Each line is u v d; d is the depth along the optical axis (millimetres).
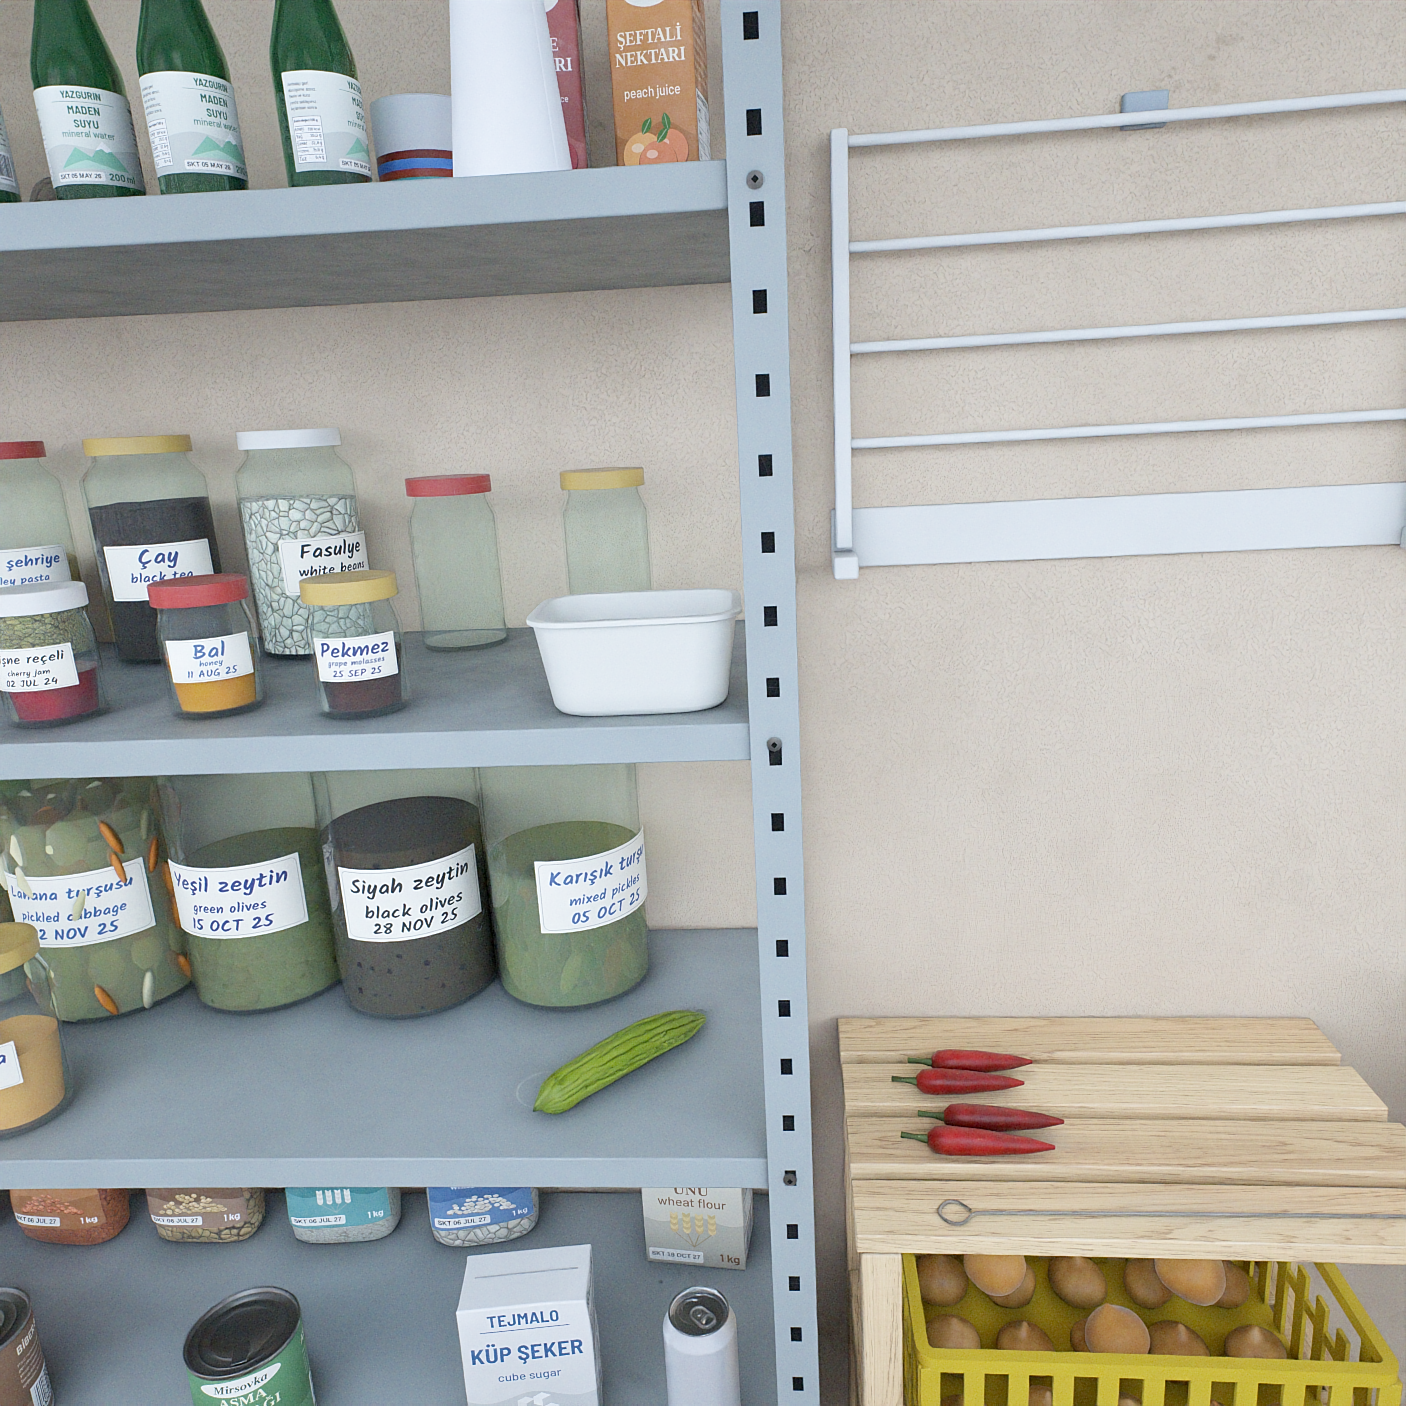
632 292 1059
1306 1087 1089
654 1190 1192
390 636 807
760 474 696
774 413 685
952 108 997
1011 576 1108
